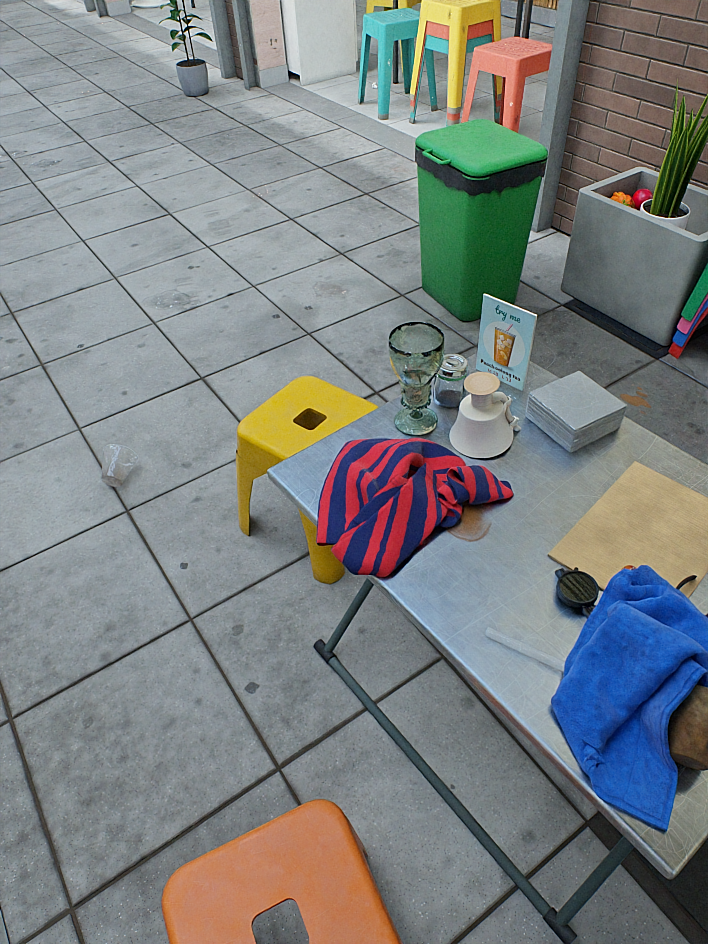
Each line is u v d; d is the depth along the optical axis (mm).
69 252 2757
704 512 931
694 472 991
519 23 3865
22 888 1130
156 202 3080
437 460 1014
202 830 1181
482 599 852
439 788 1195
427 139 2033
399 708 1325
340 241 2721
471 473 954
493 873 1116
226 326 2316
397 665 1392
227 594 1534
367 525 897
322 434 1415
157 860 1150
